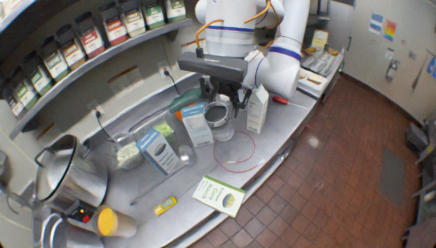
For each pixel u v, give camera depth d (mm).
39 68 248
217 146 640
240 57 257
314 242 792
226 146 634
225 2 184
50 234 174
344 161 1271
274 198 1192
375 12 1077
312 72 1028
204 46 920
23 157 306
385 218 600
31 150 357
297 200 1127
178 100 786
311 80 886
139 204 469
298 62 525
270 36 1322
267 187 1285
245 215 1124
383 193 801
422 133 753
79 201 330
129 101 774
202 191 444
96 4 365
